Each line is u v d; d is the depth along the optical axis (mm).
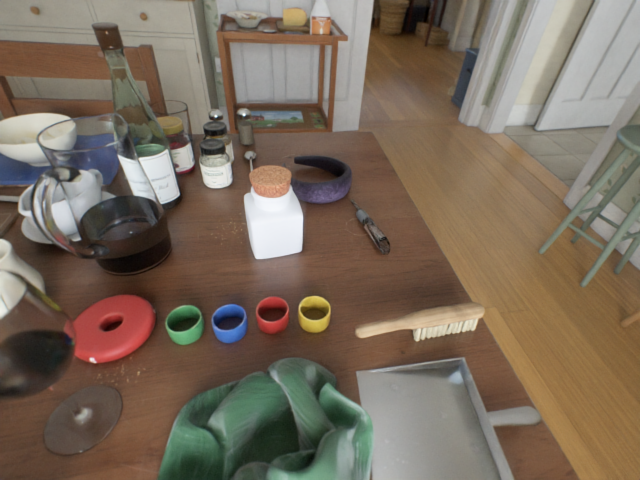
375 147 932
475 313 487
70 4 1666
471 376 438
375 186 790
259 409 383
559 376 1298
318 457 317
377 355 476
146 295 526
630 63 2759
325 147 914
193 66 1917
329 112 2055
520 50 2471
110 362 446
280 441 387
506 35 2543
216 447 372
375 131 2772
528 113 2977
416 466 380
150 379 432
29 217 534
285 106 2387
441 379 455
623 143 1350
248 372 446
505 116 2795
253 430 381
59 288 526
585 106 2920
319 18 1787
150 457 372
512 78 2596
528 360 1339
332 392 378
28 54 827
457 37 4723
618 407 1228
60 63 844
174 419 400
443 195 2149
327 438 335
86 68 857
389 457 384
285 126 2165
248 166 819
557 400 1230
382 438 398
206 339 477
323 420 360
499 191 2224
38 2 1643
